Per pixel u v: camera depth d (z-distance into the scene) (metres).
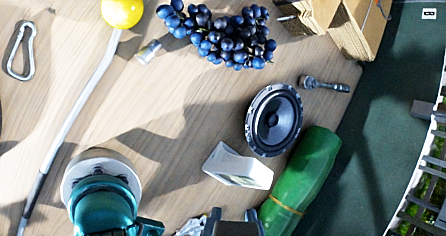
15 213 0.314
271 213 0.540
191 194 0.500
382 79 0.681
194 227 0.514
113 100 0.388
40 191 0.340
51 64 0.325
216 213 0.236
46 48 0.315
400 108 0.583
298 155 0.574
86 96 0.351
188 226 0.508
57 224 0.362
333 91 0.685
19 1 0.274
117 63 0.380
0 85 0.282
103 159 0.351
